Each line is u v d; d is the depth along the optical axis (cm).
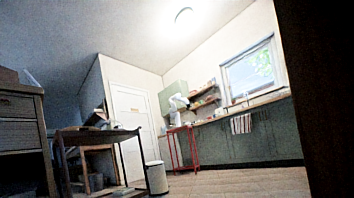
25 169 109.9
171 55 301.1
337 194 22.4
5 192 101.3
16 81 86.0
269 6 203.4
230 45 246.2
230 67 263.4
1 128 61.6
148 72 342.2
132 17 205.7
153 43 260.3
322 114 22.5
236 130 203.0
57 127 639.5
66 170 84.7
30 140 67.5
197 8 209.8
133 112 297.8
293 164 170.1
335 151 22.0
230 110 258.6
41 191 94.3
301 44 23.2
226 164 229.4
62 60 261.6
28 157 81.4
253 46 230.0
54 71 286.0
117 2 183.0
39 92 70.8
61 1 171.1
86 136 95.5
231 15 231.6
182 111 337.0
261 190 113.1
